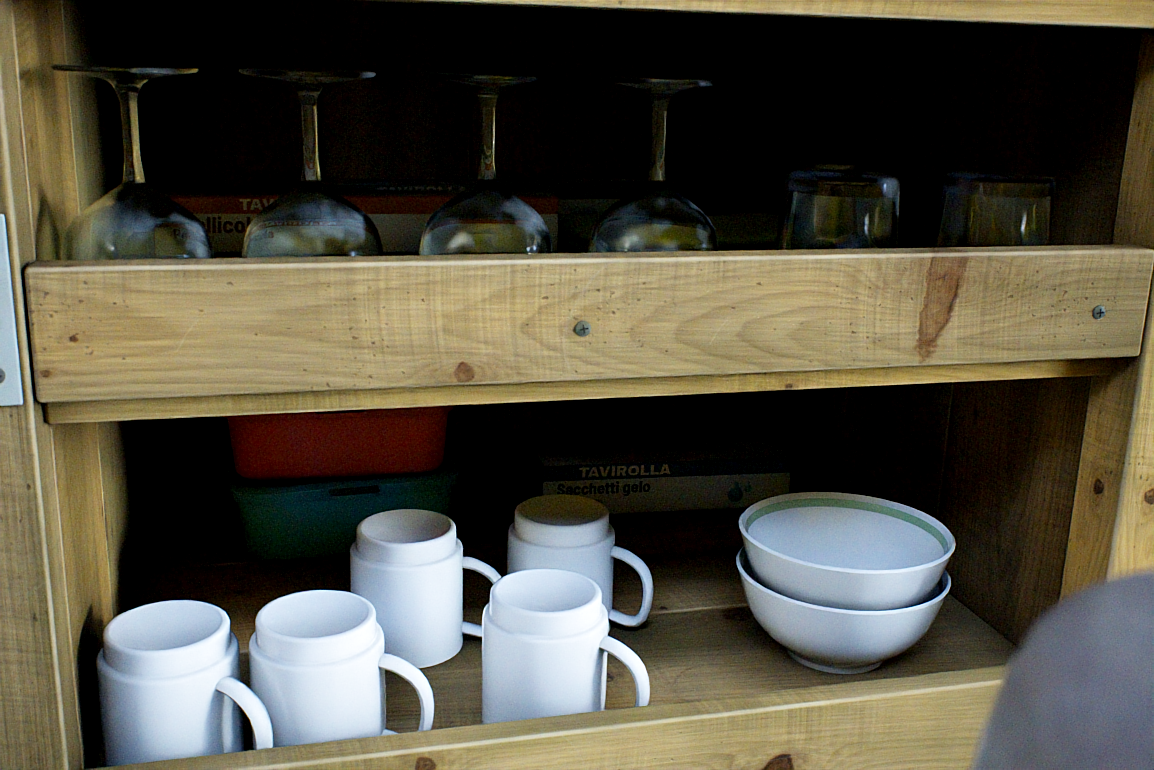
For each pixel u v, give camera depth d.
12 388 0.579
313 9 1.092
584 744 0.717
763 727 0.747
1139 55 0.736
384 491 1.017
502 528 1.103
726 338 0.670
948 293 0.698
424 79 1.133
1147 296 0.734
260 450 0.991
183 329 0.595
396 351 0.625
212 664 0.696
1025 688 0.127
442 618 0.854
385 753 0.687
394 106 1.132
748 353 0.676
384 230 0.966
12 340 0.573
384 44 1.115
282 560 1.016
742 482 1.159
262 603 0.943
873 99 1.088
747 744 0.747
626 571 1.020
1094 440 0.790
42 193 0.641
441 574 0.844
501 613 0.749
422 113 1.140
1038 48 0.857
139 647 0.685
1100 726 0.112
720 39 1.194
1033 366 0.752
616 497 1.139
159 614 0.724
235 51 1.085
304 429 0.992
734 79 1.208
